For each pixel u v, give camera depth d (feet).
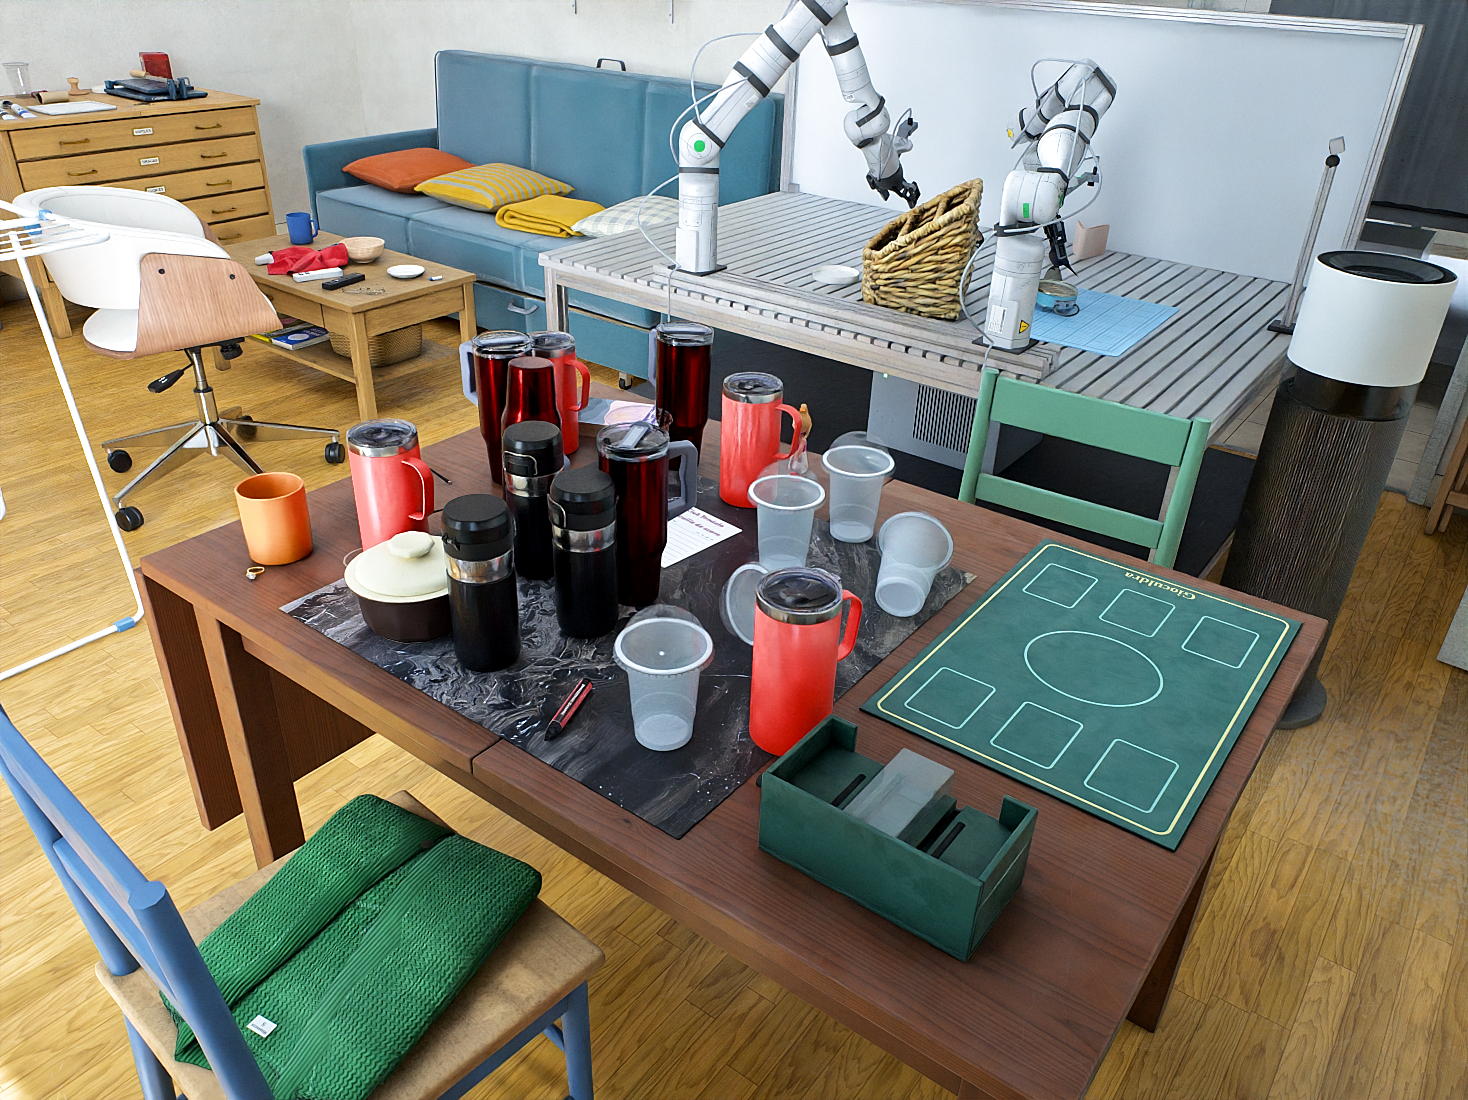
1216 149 9.456
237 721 4.874
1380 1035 5.687
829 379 11.471
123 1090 5.179
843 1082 5.347
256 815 5.172
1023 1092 2.654
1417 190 12.604
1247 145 9.305
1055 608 4.544
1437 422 10.793
